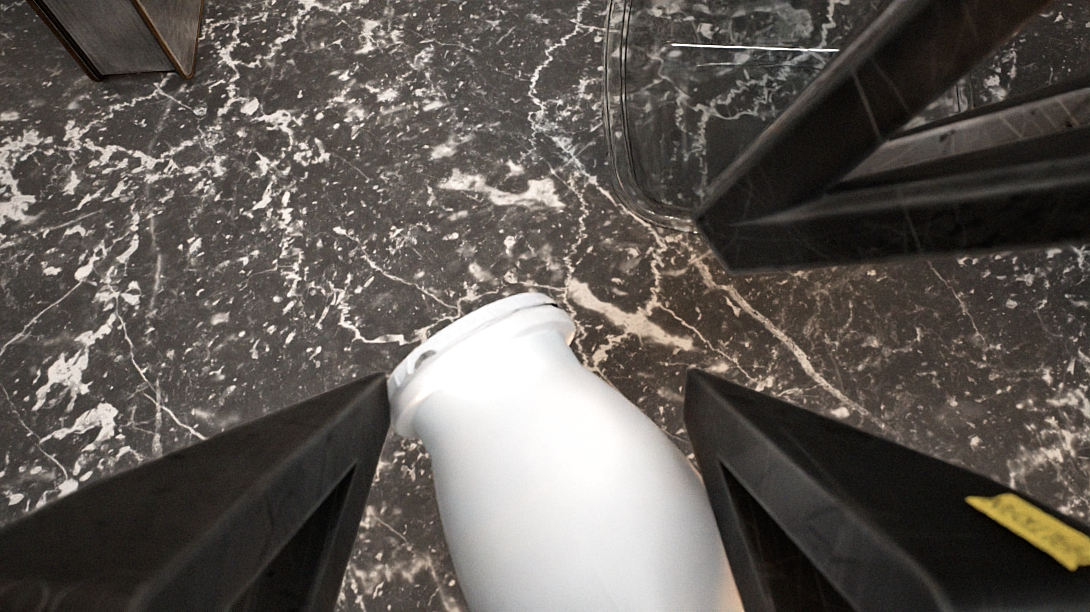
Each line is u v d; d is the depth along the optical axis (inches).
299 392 12.88
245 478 3.75
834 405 12.86
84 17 13.22
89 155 14.29
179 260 13.63
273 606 4.37
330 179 14.16
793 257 4.53
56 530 3.19
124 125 14.50
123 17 13.28
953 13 3.52
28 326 13.23
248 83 14.82
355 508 5.07
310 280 13.52
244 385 12.92
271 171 14.21
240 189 14.09
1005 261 13.71
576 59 15.03
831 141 4.10
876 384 12.98
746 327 13.29
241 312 13.33
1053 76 14.95
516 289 13.49
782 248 4.54
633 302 13.42
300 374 12.98
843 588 3.46
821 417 4.52
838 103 3.97
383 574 11.97
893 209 4.08
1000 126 4.94
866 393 12.93
